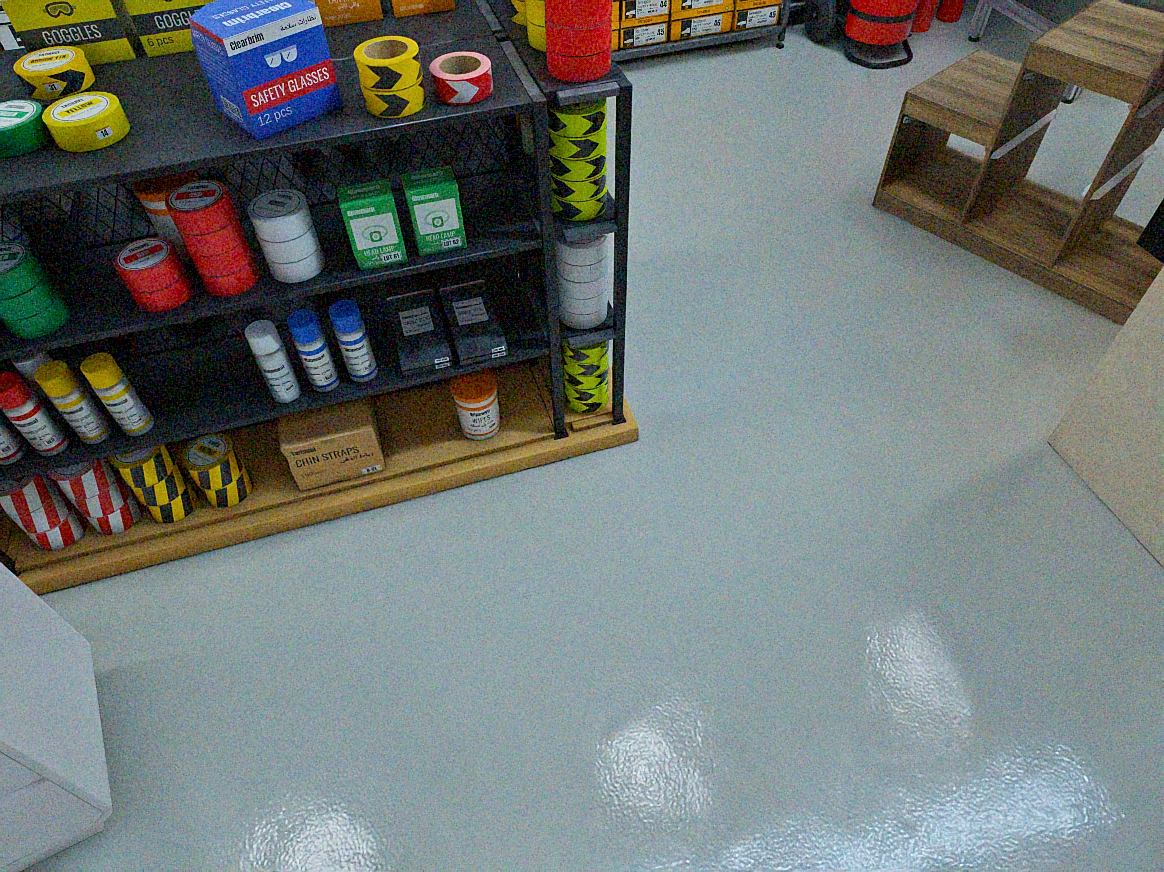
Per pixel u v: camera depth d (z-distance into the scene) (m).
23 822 1.384
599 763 1.617
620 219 1.652
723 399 2.272
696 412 2.242
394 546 1.975
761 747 1.629
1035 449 2.120
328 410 1.947
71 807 1.424
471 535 1.990
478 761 1.626
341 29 1.632
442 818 1.556
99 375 1.582
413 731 1.671
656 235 2.799
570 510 2.032
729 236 2.783
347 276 1.572
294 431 1.905
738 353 2.394
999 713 1.661
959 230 2.671
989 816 1.531
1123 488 1.928
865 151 3.125
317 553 1.968
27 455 1.694
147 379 1.837
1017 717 1.654
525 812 1.559
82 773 1.427
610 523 2.002
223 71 1.289
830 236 2.766
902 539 1.947
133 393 1.664
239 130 1.367
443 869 1.497
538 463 2.116
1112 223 2.647
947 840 1.506
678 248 2.746
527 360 2.300
